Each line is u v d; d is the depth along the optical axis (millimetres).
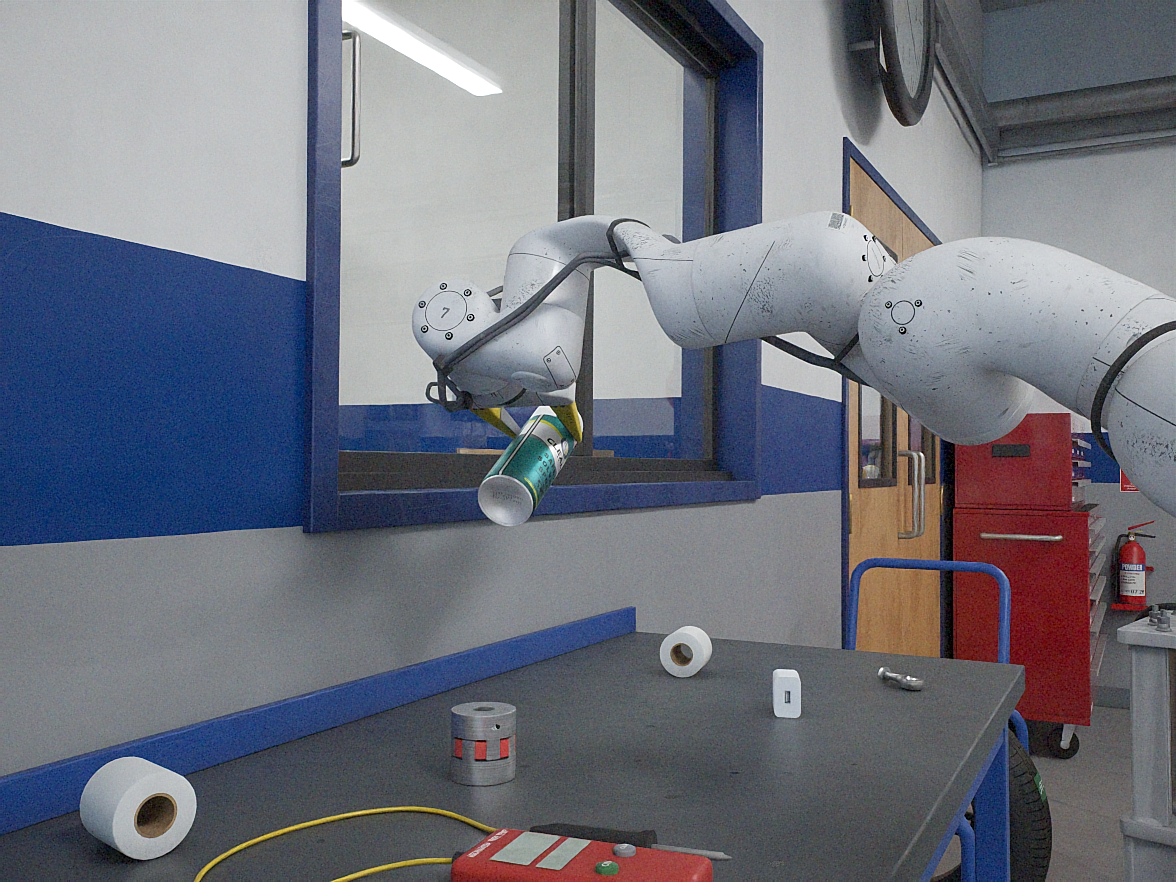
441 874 720
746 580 2314
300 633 1091
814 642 2786
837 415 3008
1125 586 5186
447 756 1008
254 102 1040
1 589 810
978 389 711
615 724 1136
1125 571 5187
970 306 666
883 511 3491
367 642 1185
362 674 1177
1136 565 5163
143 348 923
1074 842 3398
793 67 2636
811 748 1047
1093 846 3366
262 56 1050
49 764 837
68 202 861
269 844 776
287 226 1078
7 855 758
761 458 2410
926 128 4233
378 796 887
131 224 913
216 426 994
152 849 747
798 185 2674
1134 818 2072
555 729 1113
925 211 4217
